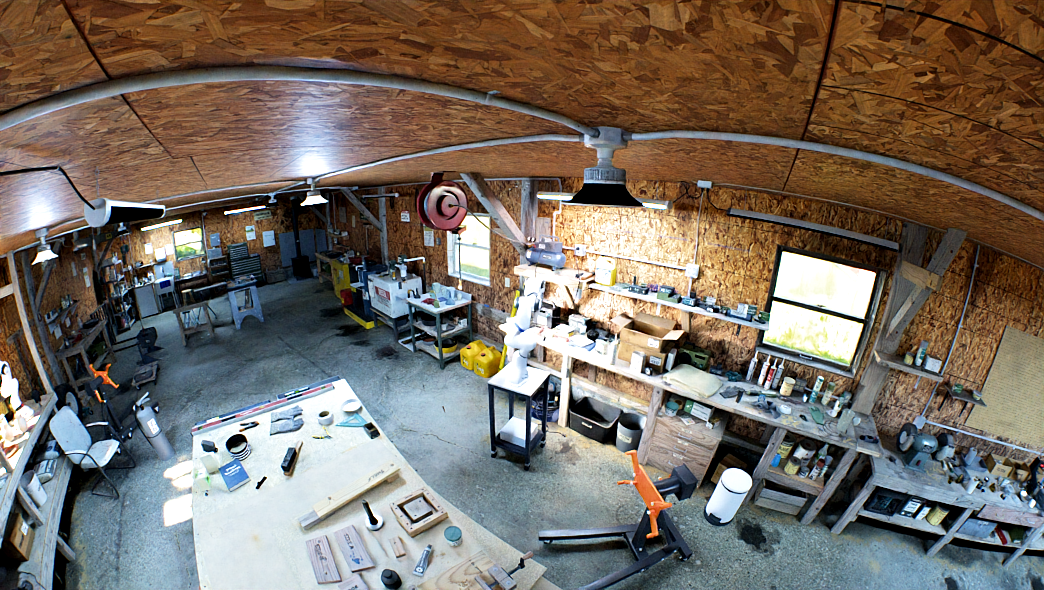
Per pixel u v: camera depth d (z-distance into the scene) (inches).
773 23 6.92
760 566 64.22
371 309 217.69
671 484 65.31
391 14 8.58
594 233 130.51
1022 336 28.44
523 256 154.11
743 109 17.14
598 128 29.48
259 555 35.21
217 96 11.35
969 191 12.56
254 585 29.54
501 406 147.62
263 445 61.53
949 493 37.29
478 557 41.99
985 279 39.73
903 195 26.97
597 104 21.81
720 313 97.87
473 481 104.30
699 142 31.14
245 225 299.04
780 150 26.22
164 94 8.23
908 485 48.54
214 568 28.75
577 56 13.28
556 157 60.51
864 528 62.62
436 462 111.53
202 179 40.97
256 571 32.10
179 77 6.95
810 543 66.01
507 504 95.55
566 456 117.94
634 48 11.67
